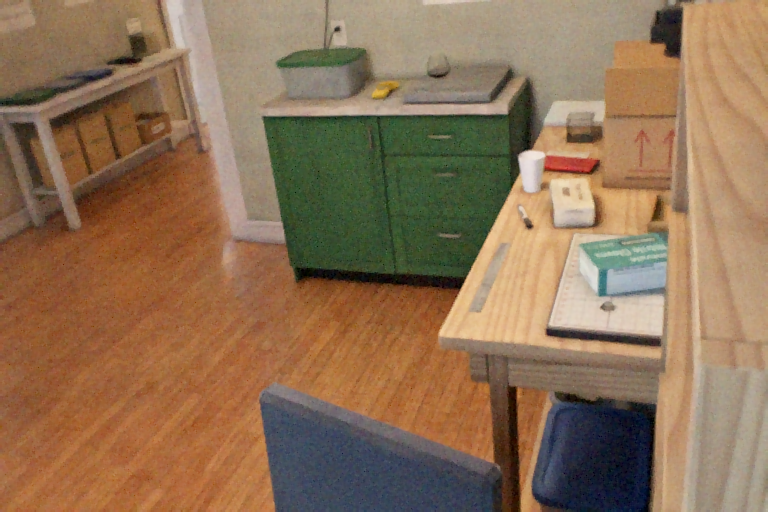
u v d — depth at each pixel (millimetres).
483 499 946
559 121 2464
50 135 4323
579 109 2556
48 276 3984
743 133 480
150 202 4866
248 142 3823
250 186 3947
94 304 3625
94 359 3159
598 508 1614
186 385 2906
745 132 481
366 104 3015
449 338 1393
